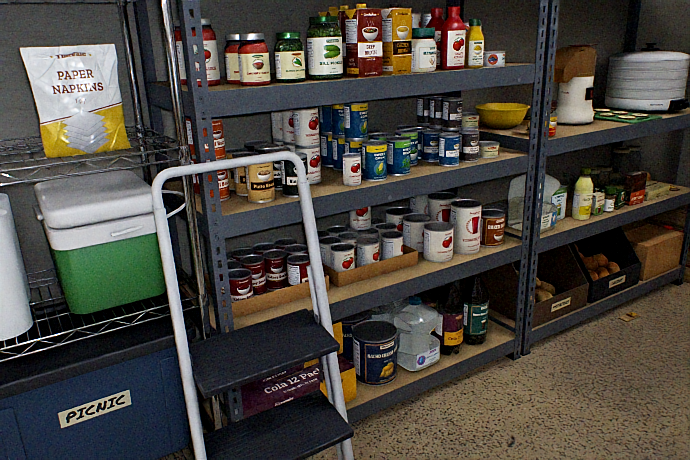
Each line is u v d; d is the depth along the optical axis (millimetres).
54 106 1226
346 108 1752
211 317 1650
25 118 1563
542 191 2100
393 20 1602
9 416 1330
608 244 2774
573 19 2641
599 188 2524
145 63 1673
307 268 1571
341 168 1869
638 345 2358
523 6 2450
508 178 2687
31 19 1511
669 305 2680
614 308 2670
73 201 1337
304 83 1469
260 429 1540
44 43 1541
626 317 2572
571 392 2072
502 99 2529
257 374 1389
